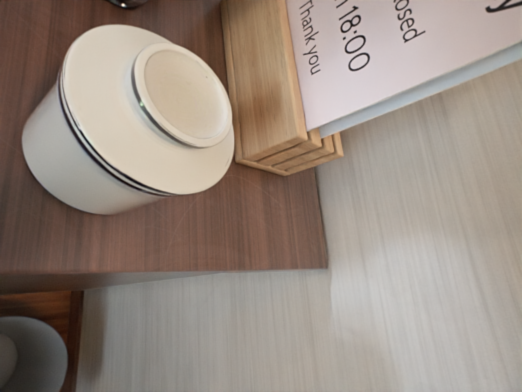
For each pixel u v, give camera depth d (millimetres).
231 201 338
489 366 327
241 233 336
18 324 774
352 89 294
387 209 419
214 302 601
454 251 362
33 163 199
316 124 314
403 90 264
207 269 293
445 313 358
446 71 244
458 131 380
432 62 251
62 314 980
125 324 791
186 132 175
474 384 332
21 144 206
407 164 412
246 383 521
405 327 382
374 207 431
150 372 693
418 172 402
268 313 516
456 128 382
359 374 407
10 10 225
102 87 158
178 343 648
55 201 214
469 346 339
